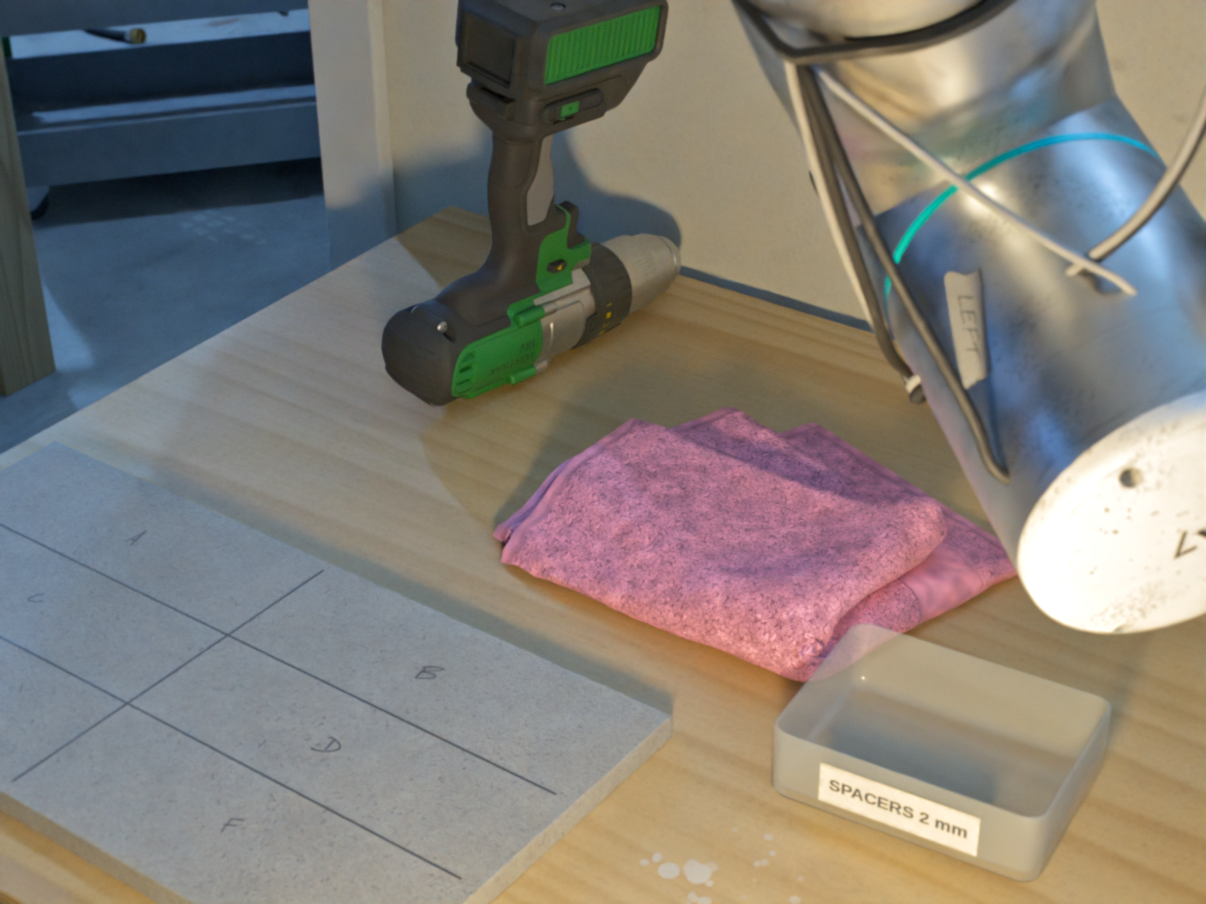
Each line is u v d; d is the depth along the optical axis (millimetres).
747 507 1015
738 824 866
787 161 1240
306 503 1078
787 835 860
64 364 2861
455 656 945
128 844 840
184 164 3230
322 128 1441
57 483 1073
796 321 1246
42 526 1039
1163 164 641
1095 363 573
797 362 1203
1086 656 962
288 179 3385
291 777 874
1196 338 570
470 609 997
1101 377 570
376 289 1286
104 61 3462
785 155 1239
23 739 897
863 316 1258
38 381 2821
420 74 1384
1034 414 581
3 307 2731
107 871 842
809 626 926
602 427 1142
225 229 3225
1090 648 967
